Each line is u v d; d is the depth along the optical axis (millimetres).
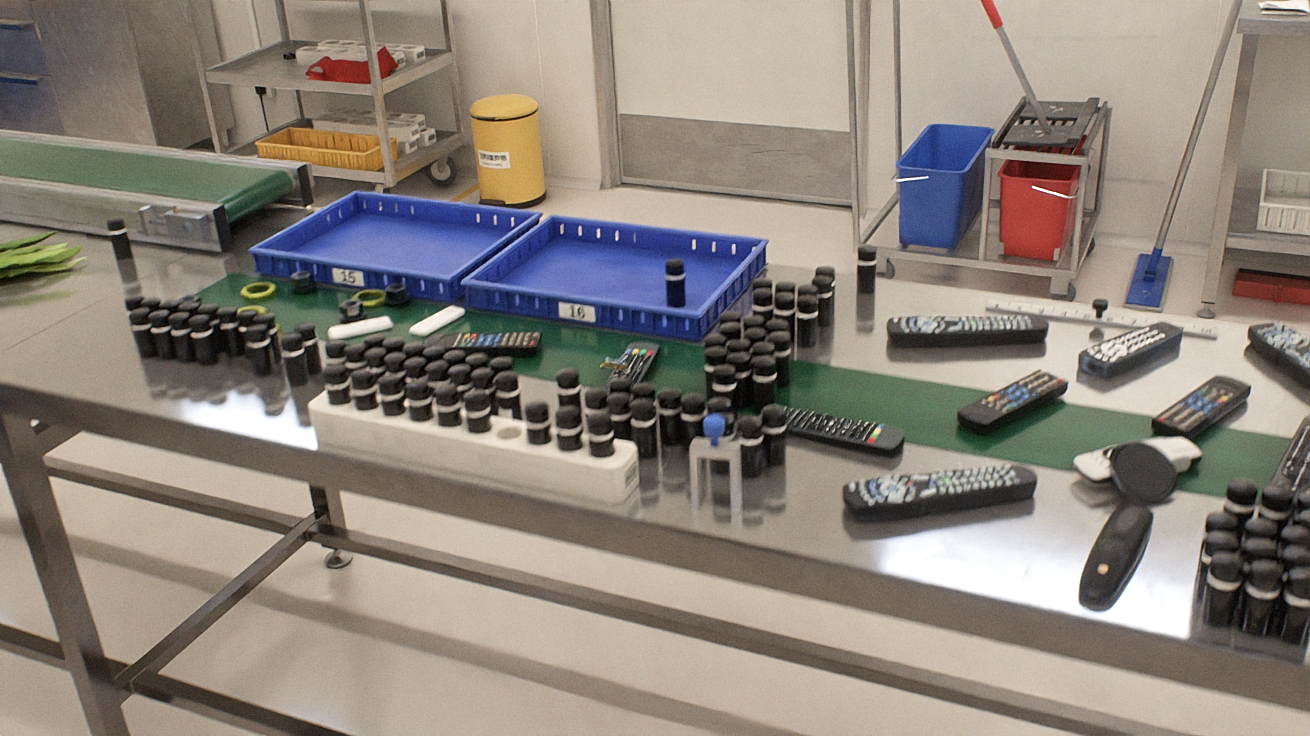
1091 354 1722
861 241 3947
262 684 2473
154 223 2267
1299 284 3819
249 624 2640
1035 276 3976
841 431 1583
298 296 2083
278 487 3106
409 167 4636
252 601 2709
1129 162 4047
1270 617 1227
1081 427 1597
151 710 2424
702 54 4558
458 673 2473
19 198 2417
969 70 4129
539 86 4820
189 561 2850
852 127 3755
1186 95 3890
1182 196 4025
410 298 2033
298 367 1792
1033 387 1653
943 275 4018
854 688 2380
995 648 2459
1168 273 3917
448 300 2024
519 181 4690
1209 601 1246
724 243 2104
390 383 1592
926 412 1649
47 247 2288
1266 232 3556
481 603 2663
